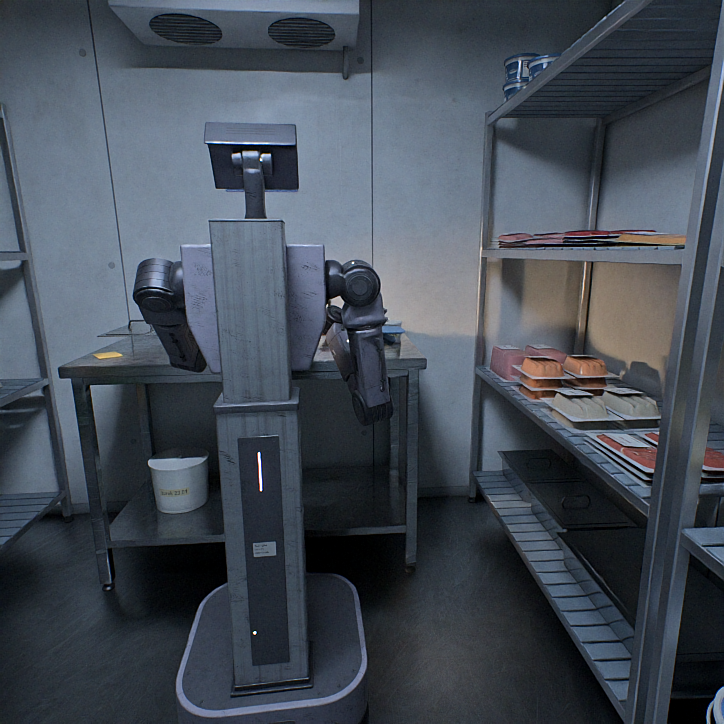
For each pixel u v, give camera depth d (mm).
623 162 1944
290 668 1092
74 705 1362
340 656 1181
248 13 1622
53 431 2164
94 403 2229
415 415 1736
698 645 1195
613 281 2024
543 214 2183
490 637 1571
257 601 1044
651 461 1119
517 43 2022
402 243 2167
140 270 1076
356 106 2030
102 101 1962
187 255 988
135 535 1797
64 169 2007
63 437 2254
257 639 1064
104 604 1738
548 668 1458
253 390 958
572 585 1558
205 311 1016
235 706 1059
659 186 1738
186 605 1724
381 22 1969
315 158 2063
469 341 2290
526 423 2403
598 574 1445
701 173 867
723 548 877
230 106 1997
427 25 1983
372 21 1966
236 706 1059
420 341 2273
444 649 1526
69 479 2301
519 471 2104
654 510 1013
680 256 923
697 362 884
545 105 1836
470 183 2131
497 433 2405
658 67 1475
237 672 1079
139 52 1934
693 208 887
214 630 1266
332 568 1910
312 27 1716
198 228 2093
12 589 1826
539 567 1644
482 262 2131
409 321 2248
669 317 1699
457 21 1988
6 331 2133
